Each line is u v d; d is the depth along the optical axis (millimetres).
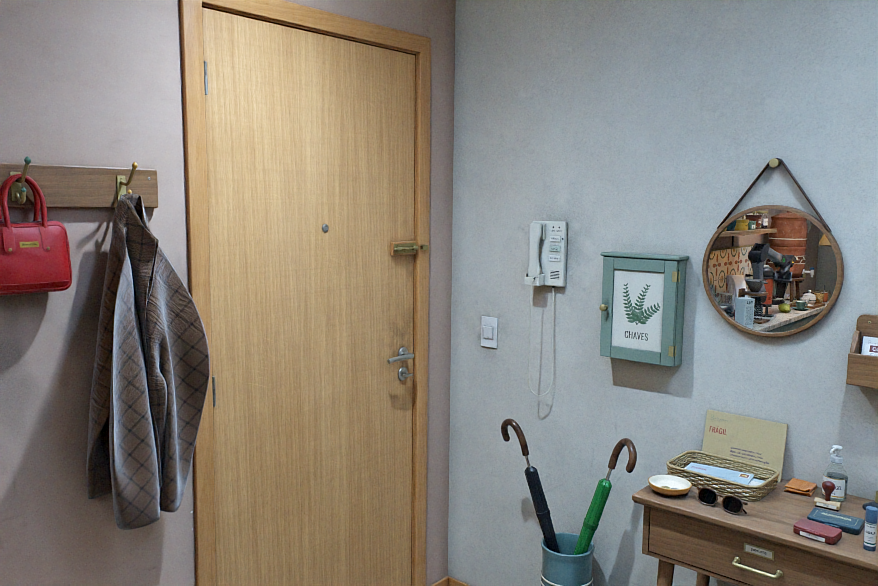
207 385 2070
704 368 2379
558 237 2642
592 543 2623
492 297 2885
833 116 2092
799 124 2147
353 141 2555
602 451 2636
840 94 2077
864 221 2065
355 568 2740
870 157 2044
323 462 2578
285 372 2421
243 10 2175
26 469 1852
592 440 2658
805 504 2065
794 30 2137
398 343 2808
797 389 2209
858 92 2050
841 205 2097
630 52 2450
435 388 2990
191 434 2082
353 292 2614
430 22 2787
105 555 2022
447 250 2972
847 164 2079
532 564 2870
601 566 2678
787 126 2168
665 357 2382
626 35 2454
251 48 2225
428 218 2849
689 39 2325
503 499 2933
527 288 2779
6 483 1821
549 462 2781
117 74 1934
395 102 2689
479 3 2812
